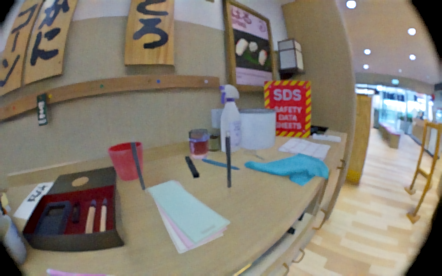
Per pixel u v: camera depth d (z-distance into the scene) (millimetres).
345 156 783
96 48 353
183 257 155
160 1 410
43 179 261
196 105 630
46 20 151
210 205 277
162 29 450
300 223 448
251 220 225
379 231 494
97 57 365
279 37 945
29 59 160
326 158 431
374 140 2830
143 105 501
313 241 802
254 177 377
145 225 213
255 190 317
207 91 651
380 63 2497
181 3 492
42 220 112
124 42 410
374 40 1508
